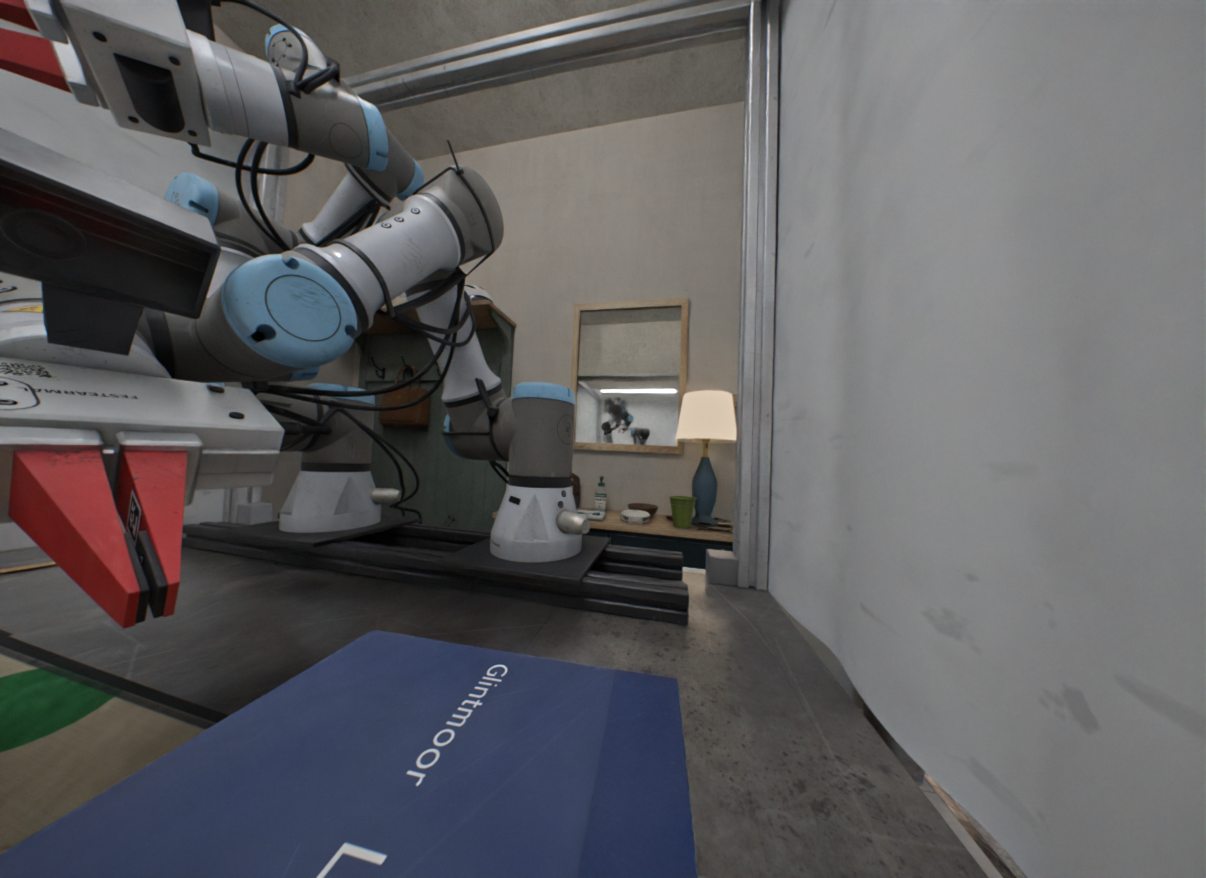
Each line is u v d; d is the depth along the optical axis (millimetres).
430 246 286
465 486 1748
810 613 317
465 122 1679
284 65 330
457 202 303
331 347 206
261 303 176
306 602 320
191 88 261
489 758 73
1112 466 101
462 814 61
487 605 336
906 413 192
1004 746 137
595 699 93
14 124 391
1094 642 104
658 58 1366
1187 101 84
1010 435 139
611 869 54
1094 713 103
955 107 166
